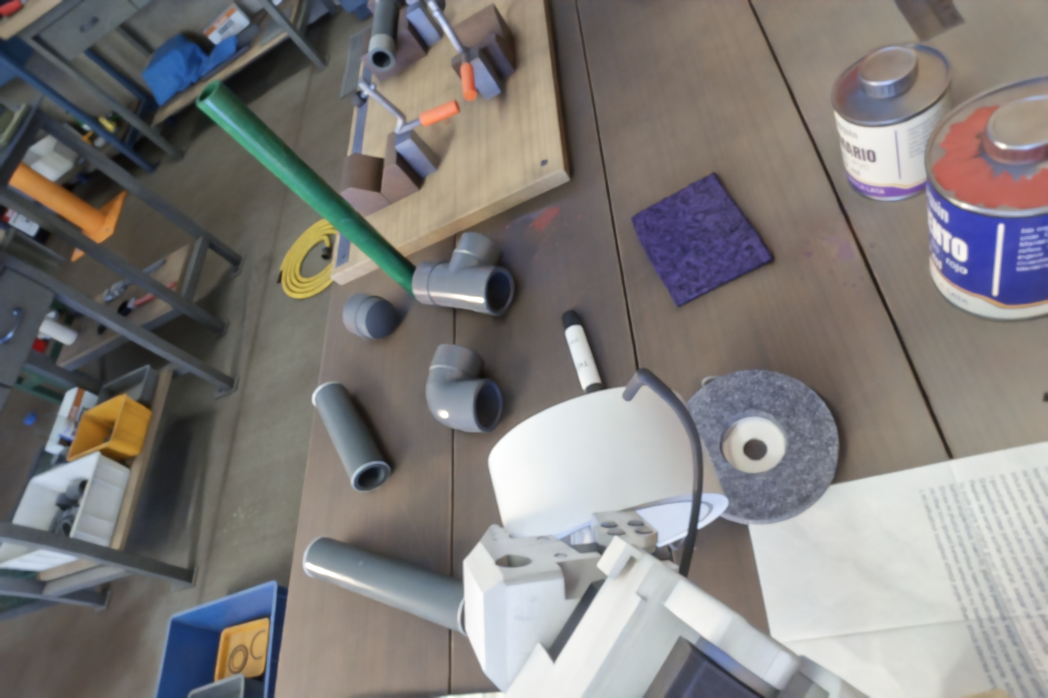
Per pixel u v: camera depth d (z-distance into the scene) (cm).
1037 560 33.9
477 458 55.0
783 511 39.9
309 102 322.5
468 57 71.4
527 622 19.9
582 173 65.3
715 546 42.3
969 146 35.1
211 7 362.0
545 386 55.0
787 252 49.8
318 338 227.2
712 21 66.4
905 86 41.3
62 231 211.3
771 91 58.1
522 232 65.6
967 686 33.0
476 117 76.0
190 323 276.9
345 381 68.2
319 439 65.9
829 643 36.7
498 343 60.1
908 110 41.4
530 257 63.3
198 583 198.5
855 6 58.0
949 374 40.2
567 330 55.0
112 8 303.2
